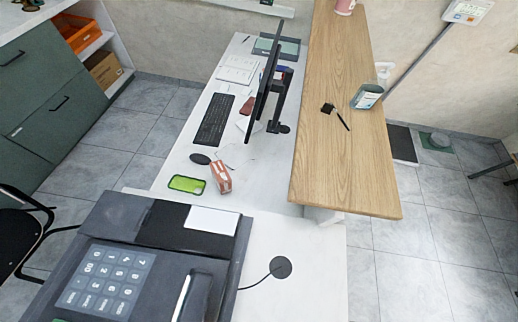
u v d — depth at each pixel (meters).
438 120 2.223
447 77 1.784
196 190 0.928
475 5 1.284
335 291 0.625
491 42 1.501
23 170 1.366
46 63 1.347
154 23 1.752
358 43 1.102
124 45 1.987
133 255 0.480
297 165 0.642
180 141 1.058
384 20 1.480
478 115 2.086
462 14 1.324
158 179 0.935
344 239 0.712
